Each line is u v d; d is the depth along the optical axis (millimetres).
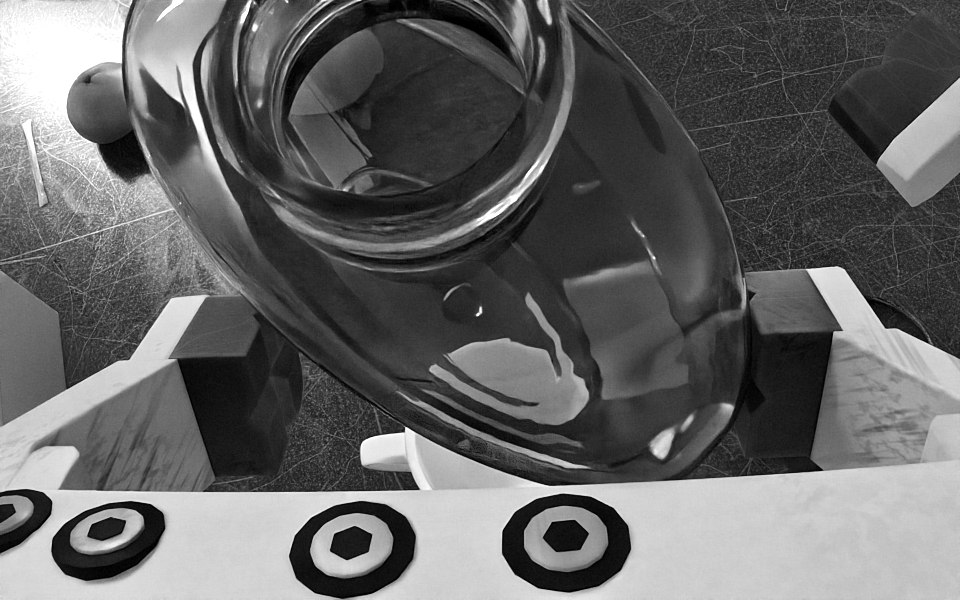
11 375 438
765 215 502
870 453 87
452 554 52
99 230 548
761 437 95
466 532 54
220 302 102
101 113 541
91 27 630
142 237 542
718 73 547
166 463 92
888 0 560
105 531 54
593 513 54
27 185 572
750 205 505
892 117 92
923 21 90
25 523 56
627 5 577
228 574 51
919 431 79
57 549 53
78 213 556
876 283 477
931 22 90
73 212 557
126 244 541
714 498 55
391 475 462
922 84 90
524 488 59
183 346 93
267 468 99
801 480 56
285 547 53
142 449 89
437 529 54
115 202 556
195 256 531
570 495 56
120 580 51
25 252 549
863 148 97
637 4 577
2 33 643
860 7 560
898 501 53
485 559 51
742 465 444
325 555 52
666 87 546
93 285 532
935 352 81
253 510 57
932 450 70
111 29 625
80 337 517
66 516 57
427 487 397
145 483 90
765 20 561
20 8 653
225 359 91
